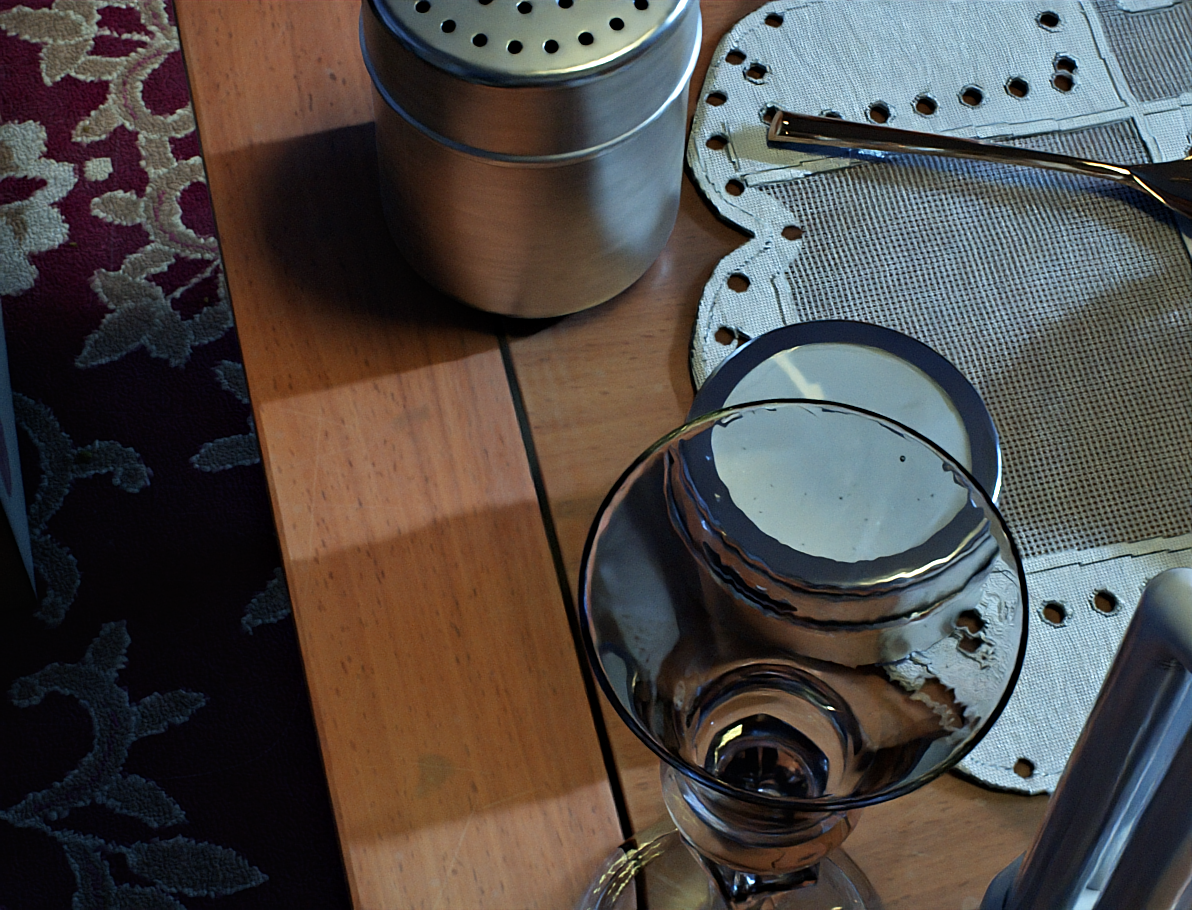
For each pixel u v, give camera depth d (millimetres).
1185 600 365
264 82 621
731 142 613
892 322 593
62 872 1055
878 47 626
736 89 620
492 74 508
